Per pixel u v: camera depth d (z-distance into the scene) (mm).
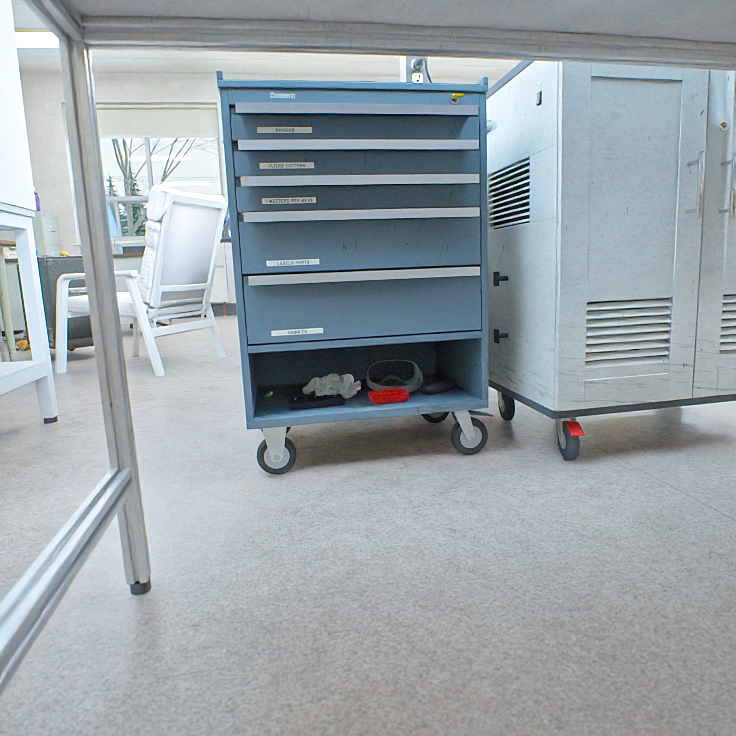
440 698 617
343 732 575
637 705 591
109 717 605
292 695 630
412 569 891
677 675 631
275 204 1195
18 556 978
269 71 6434
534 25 797
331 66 6367
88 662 696
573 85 1147
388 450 1488
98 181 741
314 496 1201
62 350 2973
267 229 1200
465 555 927
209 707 616
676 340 1296
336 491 1224
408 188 1242
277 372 1651
